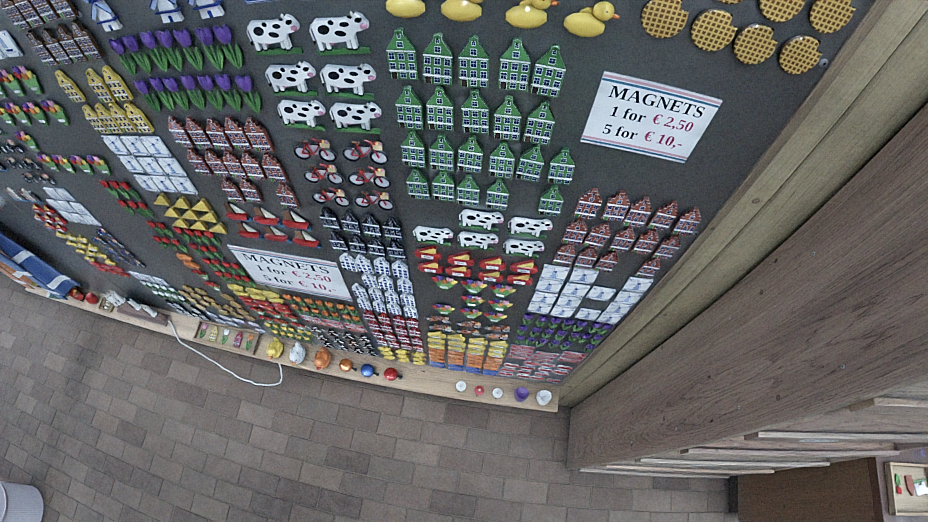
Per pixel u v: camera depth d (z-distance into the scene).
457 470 1.781
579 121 0.487
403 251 0.823
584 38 0.388
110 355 2.012
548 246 0.739
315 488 1.725
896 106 0.345
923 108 0.322
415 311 1.085
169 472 1.715
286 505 1.678
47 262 1.489
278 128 0.580
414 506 1.696
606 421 1.385
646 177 0.545
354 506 1.690
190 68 0.489
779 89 0.372
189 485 1.691
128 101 0.550
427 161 0.601
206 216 0.825
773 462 1.038
